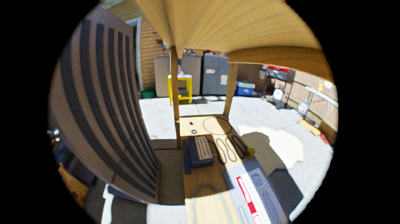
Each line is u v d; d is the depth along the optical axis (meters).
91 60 0.076
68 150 0.338
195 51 1.841
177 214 0.279
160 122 1.036
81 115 0.071
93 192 0.211
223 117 0.587
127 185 0.156
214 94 2.106
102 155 0.107
